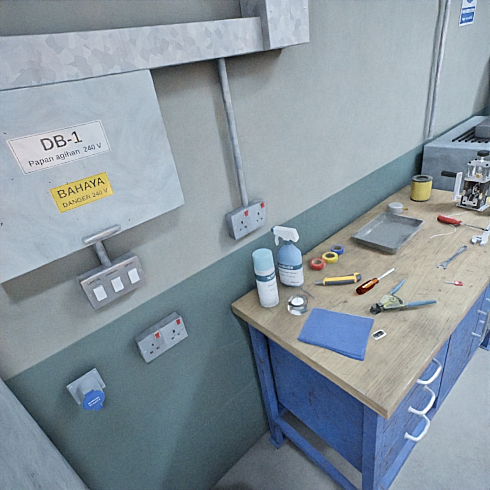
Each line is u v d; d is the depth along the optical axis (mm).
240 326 1252
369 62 1310
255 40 848
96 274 788
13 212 581
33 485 586
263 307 1130
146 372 1017
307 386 1162
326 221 1431
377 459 966
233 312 1183
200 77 857
